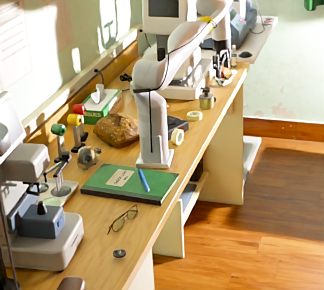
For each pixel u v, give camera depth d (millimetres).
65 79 2509
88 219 1884
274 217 3221
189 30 2139
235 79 2823
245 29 3261
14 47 2123
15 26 2116
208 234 3119
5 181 1610
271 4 3673
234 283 2780
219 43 2649
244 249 2996
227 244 3038
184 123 2362
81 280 1566
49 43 2354
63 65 2481
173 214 2871
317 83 3792
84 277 1643
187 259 2950
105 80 2794
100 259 1708
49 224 1658
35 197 1762
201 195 3383
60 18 2419
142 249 1740
